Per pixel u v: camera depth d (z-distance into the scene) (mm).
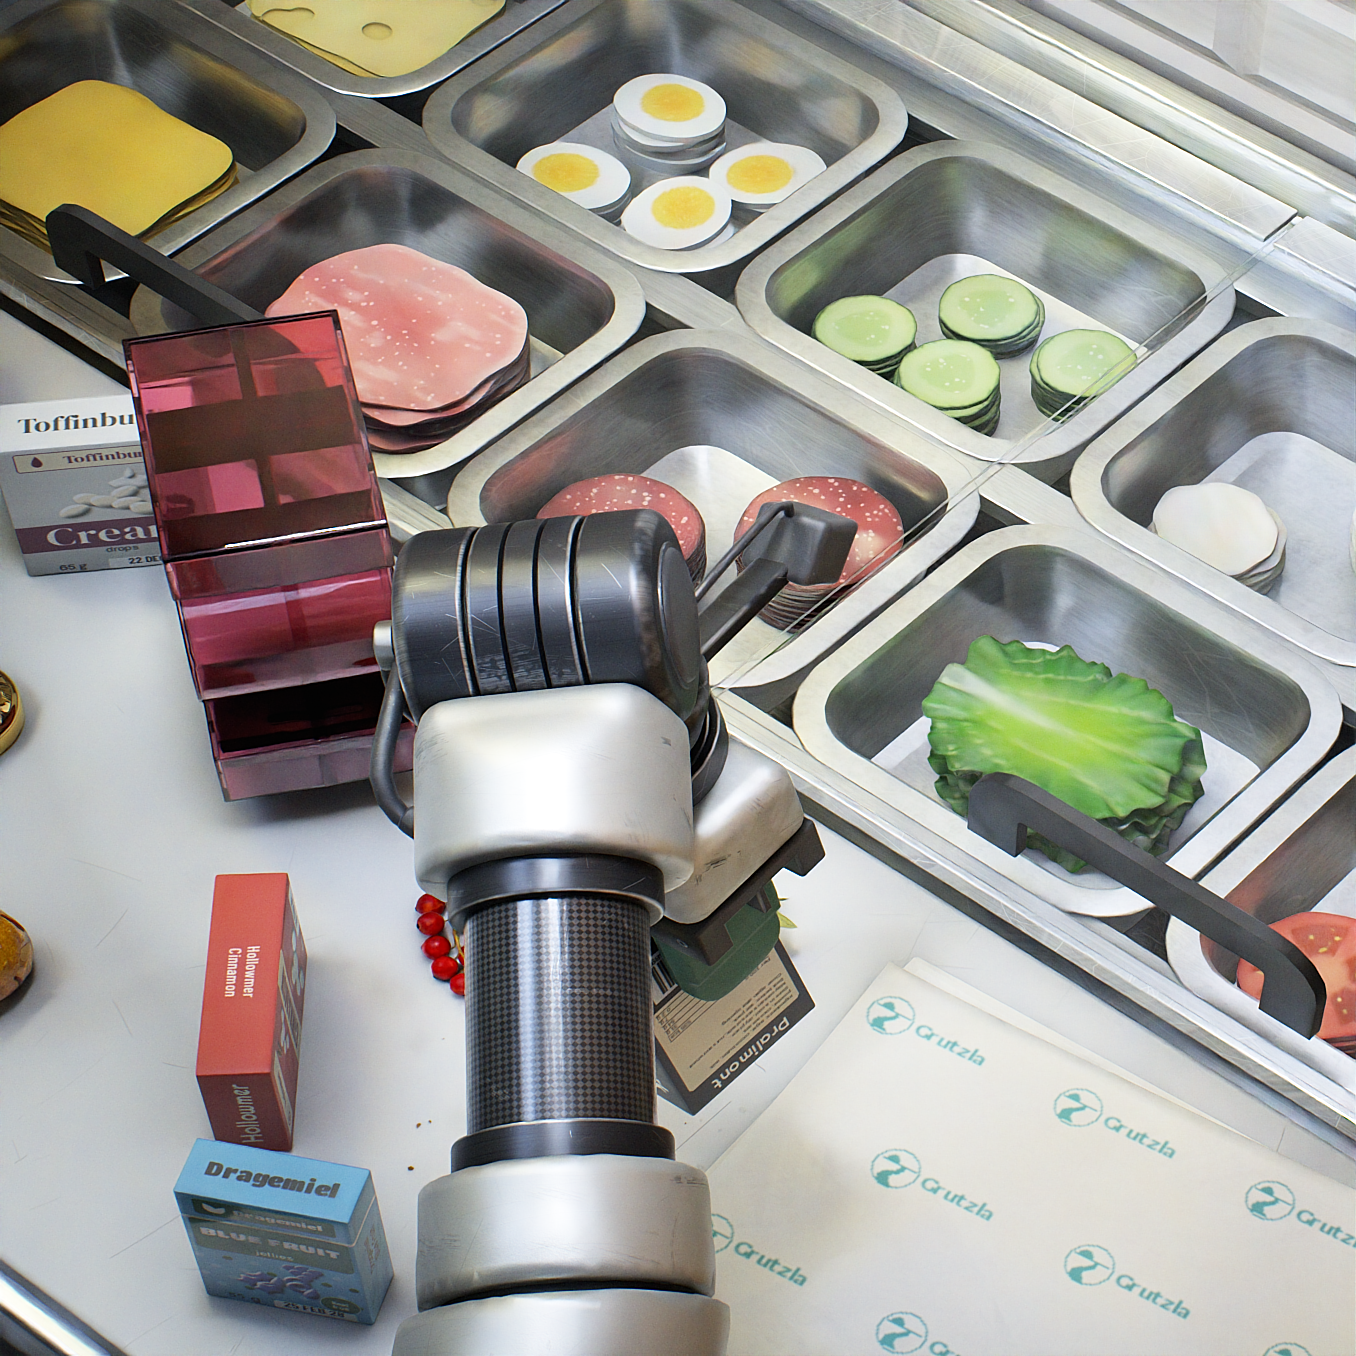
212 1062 1276
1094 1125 1341
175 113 1773
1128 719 1514
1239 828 1463
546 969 996
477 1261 952
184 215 1702
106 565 1492
